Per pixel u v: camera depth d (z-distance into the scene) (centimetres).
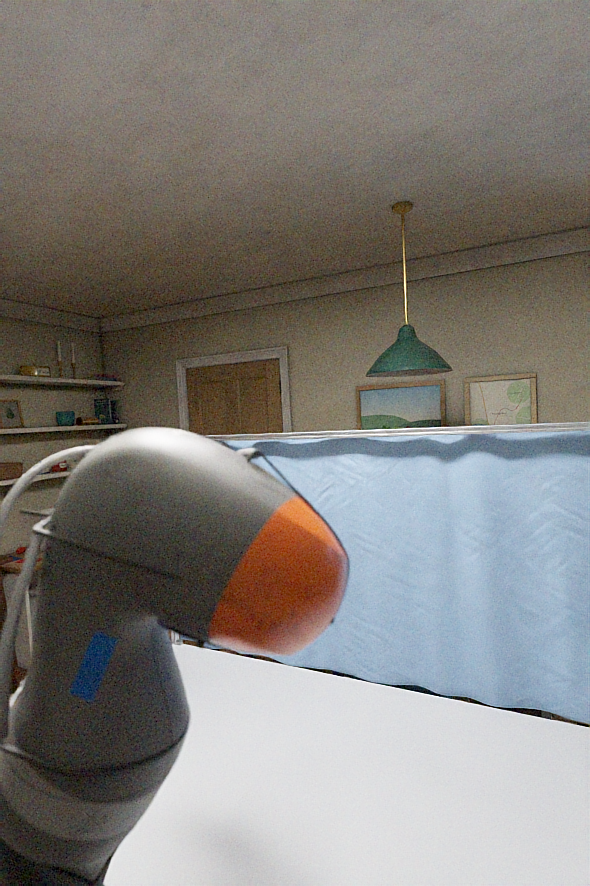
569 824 94.6
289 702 140.1
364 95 138.6
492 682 132.9
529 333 273.1
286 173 180.5
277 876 87.0
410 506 140.8
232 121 147.5
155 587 31.8
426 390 299.1
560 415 269.7
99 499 32.5
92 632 33.5
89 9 105.5
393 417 309.3
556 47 123.8
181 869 89.3
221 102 138.5
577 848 89.5
